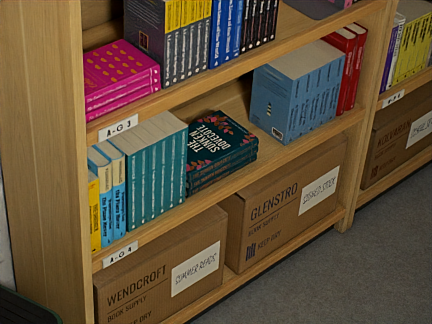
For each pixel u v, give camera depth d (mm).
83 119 1539
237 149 1981
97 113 1593
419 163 2678
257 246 2238
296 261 2430
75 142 1558
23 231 1936
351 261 2443
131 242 1823
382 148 2489
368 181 2528
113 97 1602
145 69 1634
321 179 2307
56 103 1559
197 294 2153
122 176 1731
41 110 1620
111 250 1798
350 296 2338
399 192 2694
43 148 1679
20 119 1712
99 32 1847
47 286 1950
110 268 1904
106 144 1734
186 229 2016
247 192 2103
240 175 2015
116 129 1607
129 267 1910
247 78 2340
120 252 1806
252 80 2334
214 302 2202
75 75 1472
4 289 1811
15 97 1691
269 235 2255
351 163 2383
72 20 1407
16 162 1814
